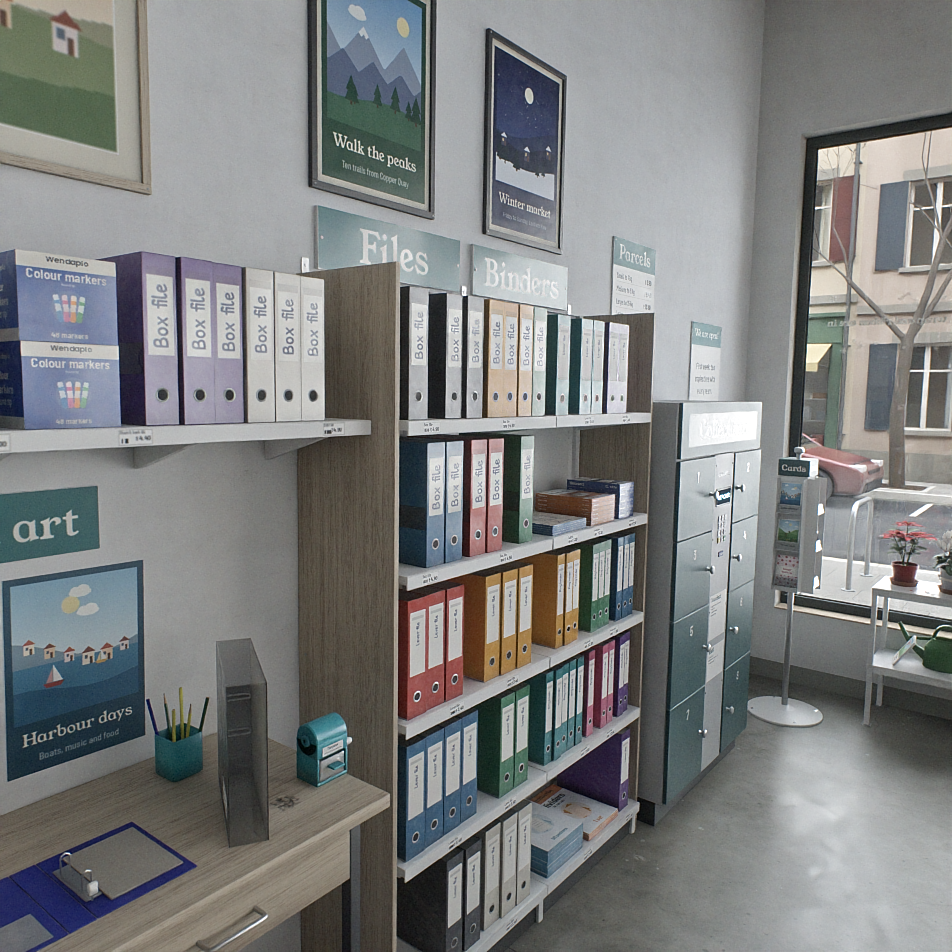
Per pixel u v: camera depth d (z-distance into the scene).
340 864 1.641
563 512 2.785
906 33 4.215
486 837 2.345
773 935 2.578
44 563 1.631
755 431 3.689
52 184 1.587
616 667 2.991
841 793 3.502
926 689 4.382
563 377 2.499
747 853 3.035
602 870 2.914
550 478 3.082
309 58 2.057
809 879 2.878
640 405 3.028
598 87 3.231
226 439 1.614
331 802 1.663
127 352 1.527
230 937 1.385
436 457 2.047
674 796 3.224
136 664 1.809
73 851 1.471
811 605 4.839
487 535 2.242
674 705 3.152
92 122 1.631
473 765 2.282
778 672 4.882
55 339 1.352
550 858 2.640
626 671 3.049
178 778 1.735
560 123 3.013
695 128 4.012
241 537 2.012
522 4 2.781
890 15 4.256
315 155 2.086
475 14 2.583
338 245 2.176
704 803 3.399
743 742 3.998
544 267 2.991
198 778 1.756
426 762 2.106
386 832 2.018
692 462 3.107
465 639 2.331
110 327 1.426
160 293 1.507
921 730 4.173
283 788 1.718
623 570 2.945
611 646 2.923
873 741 4.032
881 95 4.309
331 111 2.127
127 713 1.801
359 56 2.190
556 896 2.722
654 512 3.099
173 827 1.560
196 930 1.372
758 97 4.686
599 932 2.580
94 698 1.736
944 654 4.072
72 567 1.678
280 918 1.522
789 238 4.660
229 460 1.967
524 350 2.320
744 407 3.547
